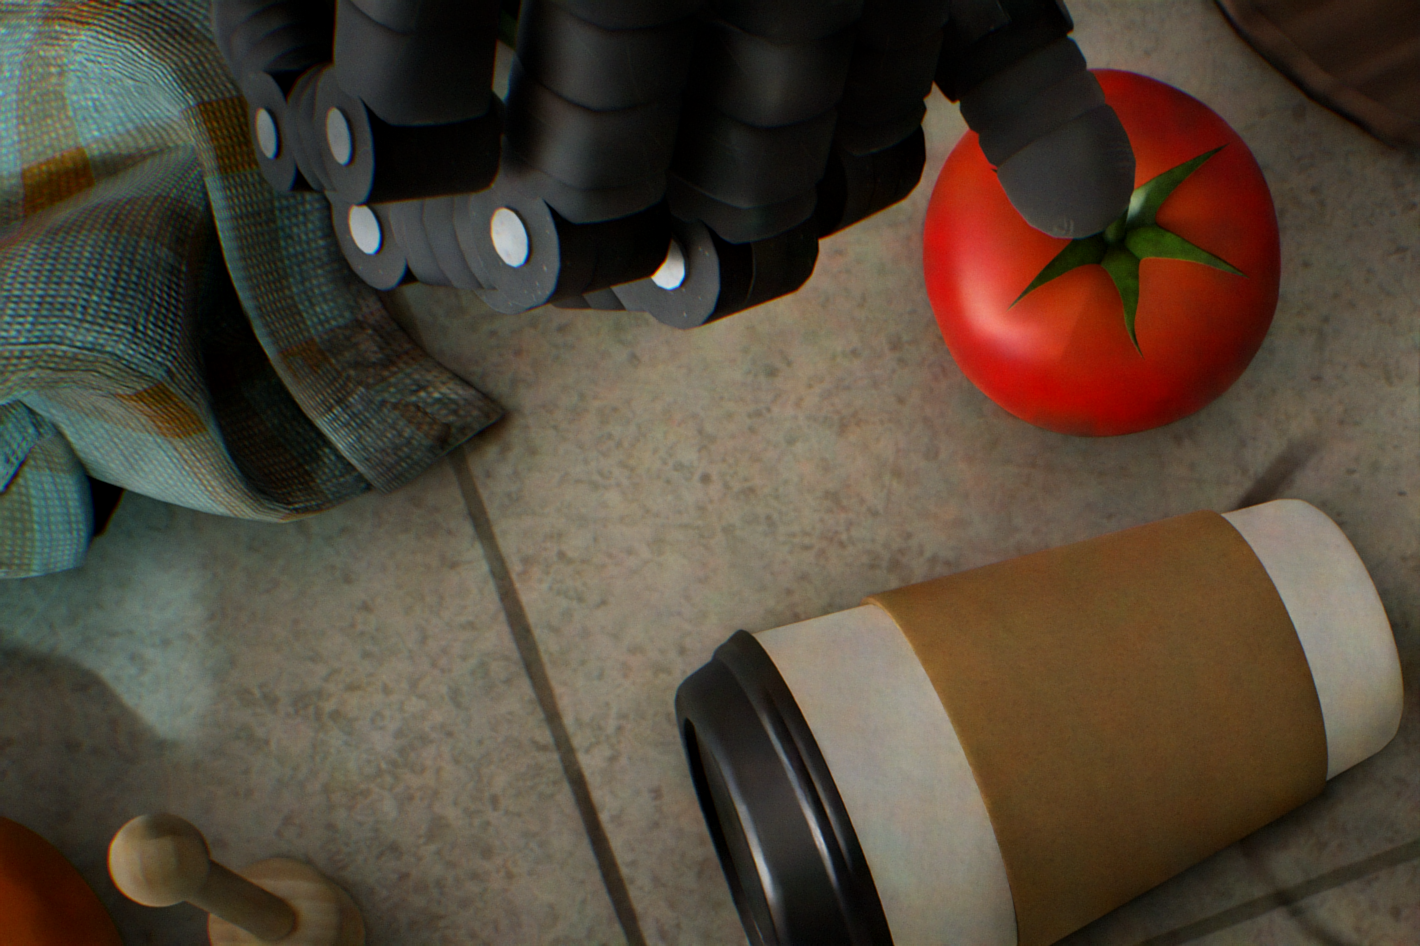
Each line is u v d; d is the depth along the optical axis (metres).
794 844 0.460
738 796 0.461
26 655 0.518
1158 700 0.475
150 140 0.511
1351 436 0.541
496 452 0.529
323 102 0.319
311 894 0.491
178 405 0.474
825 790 0.459
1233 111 0.547
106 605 0.520
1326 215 0.546
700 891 0.522
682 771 0.524
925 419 0.536
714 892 0.522
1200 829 0.487
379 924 0.517
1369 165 0.548
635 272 0.338
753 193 0.339
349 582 0.524
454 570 0.526
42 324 0.468
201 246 0.495
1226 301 0.499
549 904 0.519
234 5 0.337
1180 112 0.501
